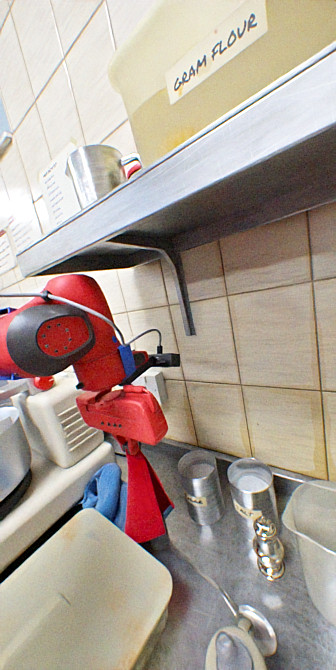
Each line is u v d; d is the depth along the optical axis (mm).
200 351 573
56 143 649
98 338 359
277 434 519
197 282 524
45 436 616
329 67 133
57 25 541
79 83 552
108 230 262
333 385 428
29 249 368
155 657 332
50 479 591
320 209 367
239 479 501
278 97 149
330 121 138
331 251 374
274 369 481
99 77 518
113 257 563
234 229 436
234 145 170
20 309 289
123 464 733
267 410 516
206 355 566
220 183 187
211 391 588
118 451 801
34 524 517
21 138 728
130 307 667
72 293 335
